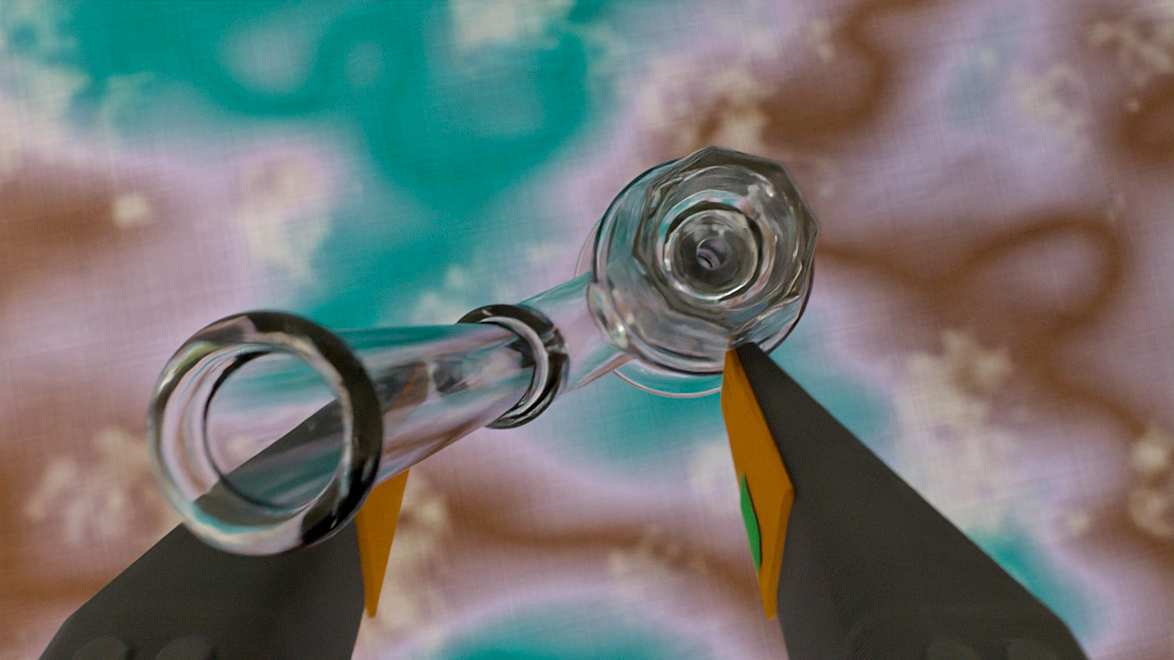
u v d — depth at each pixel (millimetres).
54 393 363
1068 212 399
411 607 364
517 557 369
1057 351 392
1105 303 396
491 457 372
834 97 397
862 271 390
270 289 373
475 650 364
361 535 101
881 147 396
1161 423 392
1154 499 389
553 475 373
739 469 125
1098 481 388
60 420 362
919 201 395
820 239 390
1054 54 406
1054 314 394
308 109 381
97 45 378
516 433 374
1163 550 387
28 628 354
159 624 75
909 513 92
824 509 94
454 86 386
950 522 92
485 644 364
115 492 361
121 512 360
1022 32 406
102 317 367
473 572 367
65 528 358
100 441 362
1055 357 392
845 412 384
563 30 392
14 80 374
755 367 128
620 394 378
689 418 379
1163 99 407
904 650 74
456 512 369
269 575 82
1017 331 392
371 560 104
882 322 389
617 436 376
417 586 365
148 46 380
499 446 373
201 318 370
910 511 93
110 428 363
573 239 383
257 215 376
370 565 103
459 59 388
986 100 402
